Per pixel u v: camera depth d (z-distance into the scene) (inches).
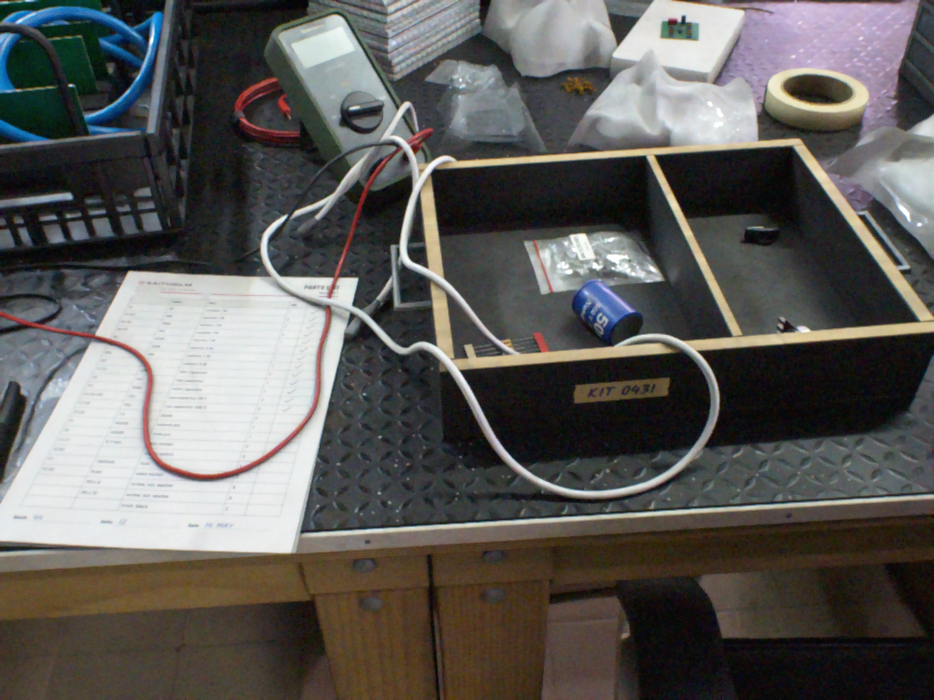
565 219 34.44
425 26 44.71
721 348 25.21
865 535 28.02
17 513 24.70
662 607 29.92
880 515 25.08
